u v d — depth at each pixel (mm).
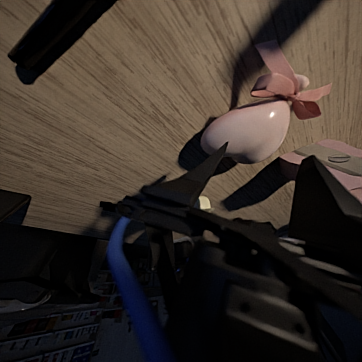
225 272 52
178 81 125
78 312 3119
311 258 64
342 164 153
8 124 136
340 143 177
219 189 261
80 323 3225
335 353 608
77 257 863
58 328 2959
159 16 95
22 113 131
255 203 320
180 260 412
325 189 79
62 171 188
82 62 109
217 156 97
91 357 2834
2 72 108
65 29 90
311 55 121
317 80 137
